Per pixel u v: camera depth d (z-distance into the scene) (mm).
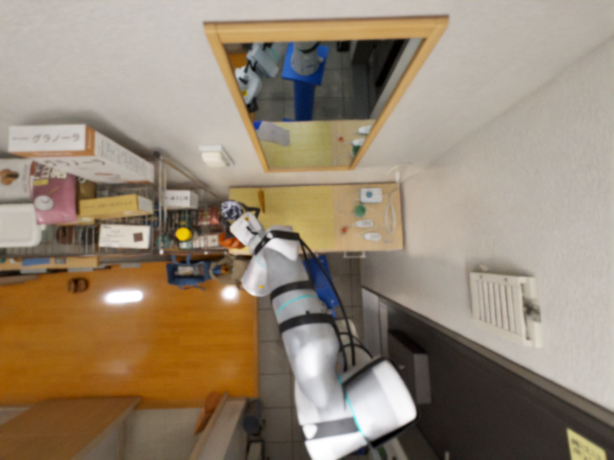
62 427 1692
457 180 807
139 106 557
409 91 531
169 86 494
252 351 2076
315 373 387
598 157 430
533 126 545
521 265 583
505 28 386
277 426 2034
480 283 673
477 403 942
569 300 482
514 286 567
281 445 2024
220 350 2076
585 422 583
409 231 1167
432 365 1259
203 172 1005
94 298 2107
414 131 709
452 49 423
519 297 555
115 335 2085
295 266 528
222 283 1971
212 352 2076
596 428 562
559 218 496
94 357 2073
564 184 485
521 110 573
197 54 418
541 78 503
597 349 440
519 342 558
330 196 1201
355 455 2018
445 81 503
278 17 357
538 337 538
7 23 357
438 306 939
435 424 1248
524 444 747
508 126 609
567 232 482
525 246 572
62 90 498
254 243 737
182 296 2107
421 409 1391
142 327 2090
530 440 727
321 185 1209
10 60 422
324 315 445
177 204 1020
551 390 516
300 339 409
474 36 399
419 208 1065
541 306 538
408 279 1193
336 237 1189
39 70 445
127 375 2063
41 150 510
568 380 489
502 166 629
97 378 2061
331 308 1141
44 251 1026
